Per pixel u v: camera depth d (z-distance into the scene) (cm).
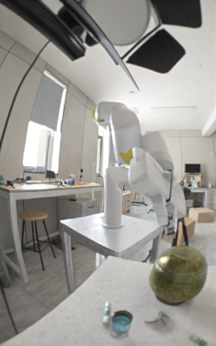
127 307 17.3
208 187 360.1
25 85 134.8
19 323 32.6
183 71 166.9
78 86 238.9
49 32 11.7
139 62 21.0
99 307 17.3
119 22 14.7
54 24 10.2
